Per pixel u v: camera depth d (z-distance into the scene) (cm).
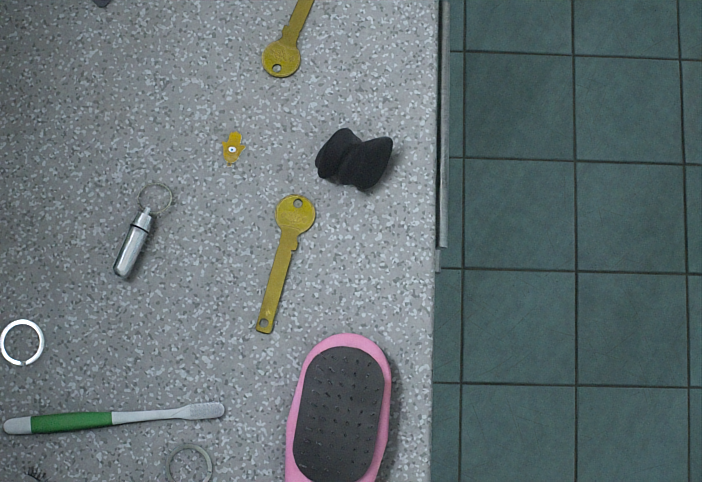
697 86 181.9
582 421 172.5
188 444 87.7
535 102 181.6
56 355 89.4
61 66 93.7
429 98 92.8
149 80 93.4
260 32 94.0
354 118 92.6
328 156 89.5
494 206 178.6
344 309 89.8
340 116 92.6
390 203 91.3
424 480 87.4
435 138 92.4
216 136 92.4
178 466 87.7
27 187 91.9
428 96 92.9
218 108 92.9
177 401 88.6
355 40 93.8
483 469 171.4
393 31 93.9
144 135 92.5
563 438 172.1
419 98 92.9
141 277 90.4
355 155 88.5
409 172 91.7
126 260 89.3
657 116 181.1
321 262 90.5
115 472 87.7
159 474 87.6
